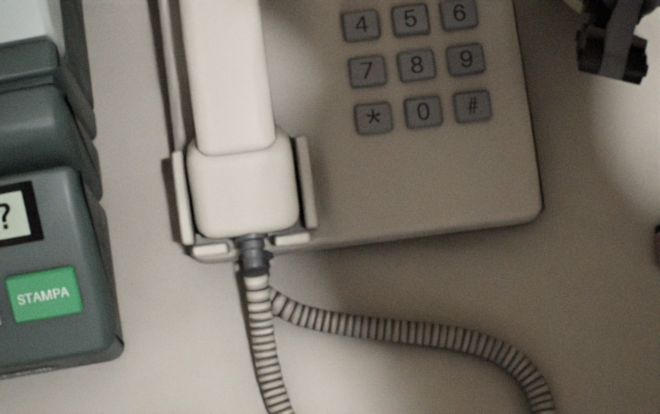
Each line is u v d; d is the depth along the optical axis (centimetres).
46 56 43.5
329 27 48.7
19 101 43.4
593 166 50.8
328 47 48.6
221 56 44.4
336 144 48.4
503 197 48.4
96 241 45.4
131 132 51.6
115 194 50.7
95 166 48.5
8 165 44.4
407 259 49.6
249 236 46.2
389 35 48.7
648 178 50.6
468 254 49.6
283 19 48.6
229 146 44.7
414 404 47.7
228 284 49.4
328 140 48.4
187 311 49.0
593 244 49.7
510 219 48.5
